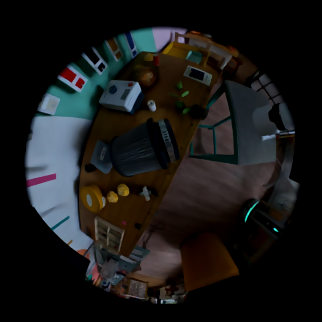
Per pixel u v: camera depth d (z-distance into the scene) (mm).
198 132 1134
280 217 726
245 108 252
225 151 1153
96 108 280
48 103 70
